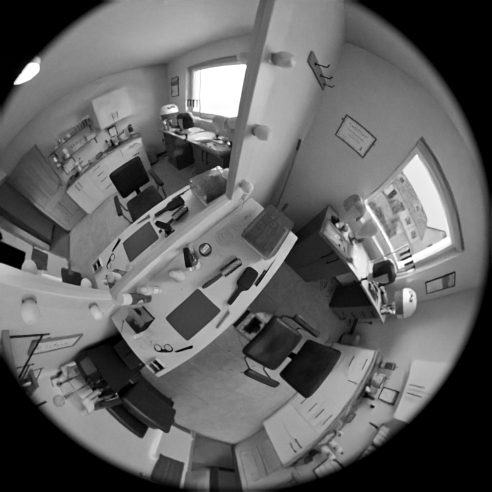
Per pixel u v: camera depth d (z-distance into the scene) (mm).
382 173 371
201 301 523
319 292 1389
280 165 864
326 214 878
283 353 637
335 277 1438
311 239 949
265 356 626
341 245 740
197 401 435
